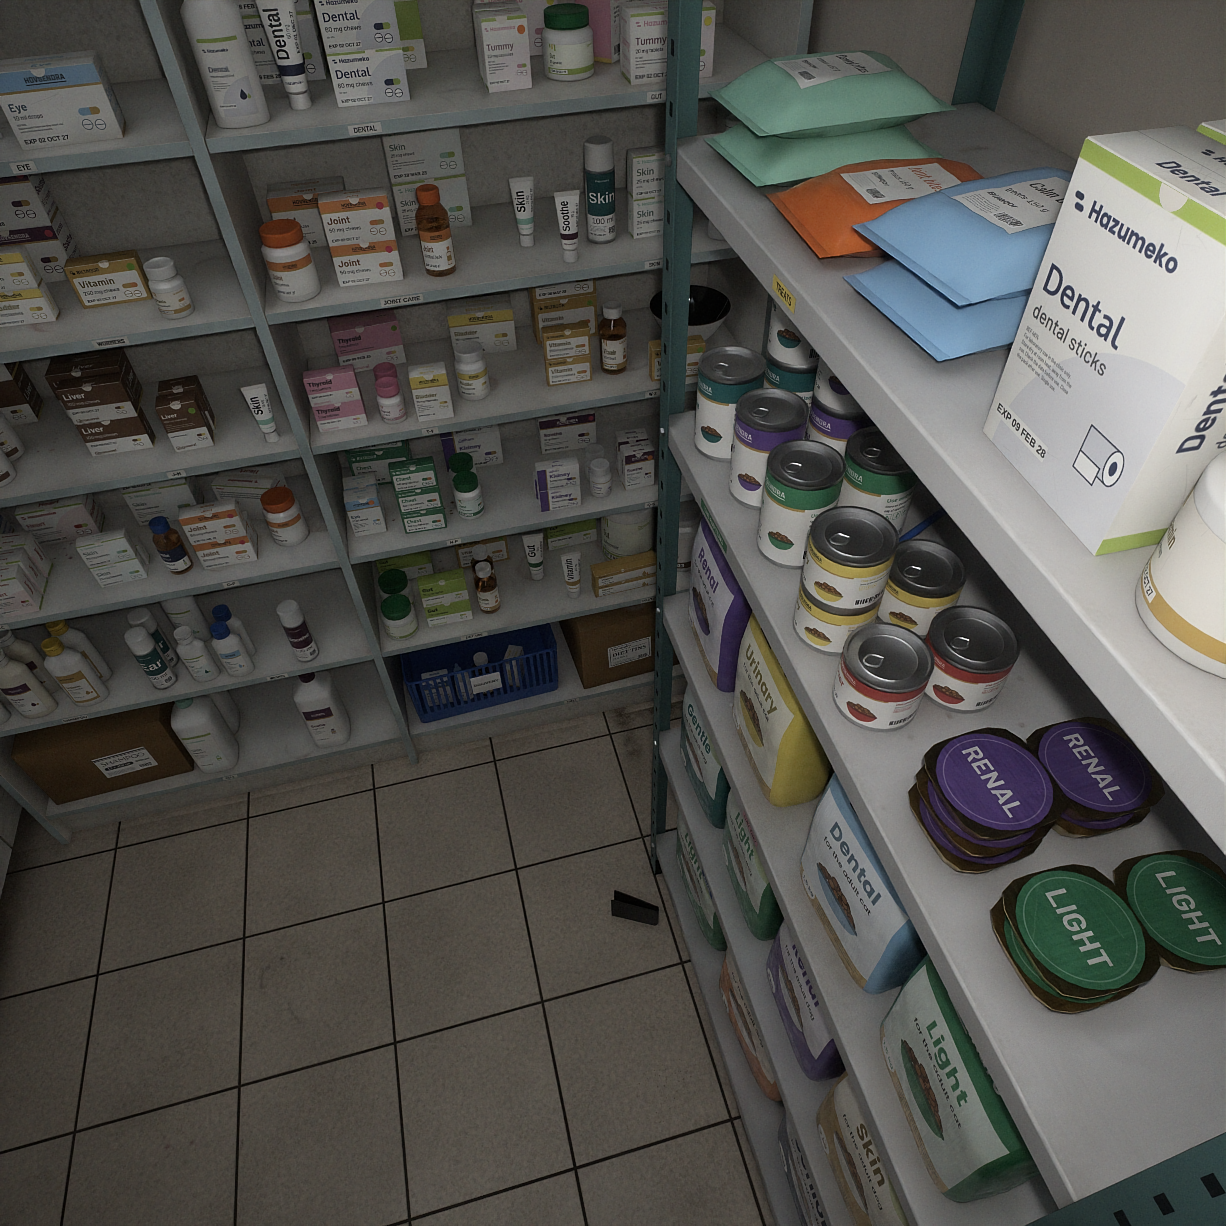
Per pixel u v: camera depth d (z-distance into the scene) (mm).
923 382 538
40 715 1739
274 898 1920
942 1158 751
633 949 1825
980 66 866
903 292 571
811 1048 1113
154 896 1930
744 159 754
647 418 1925
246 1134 1606
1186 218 342
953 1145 722
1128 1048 568
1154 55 700
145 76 1268
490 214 1493
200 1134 1608
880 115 714
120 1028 1740
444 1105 1632
